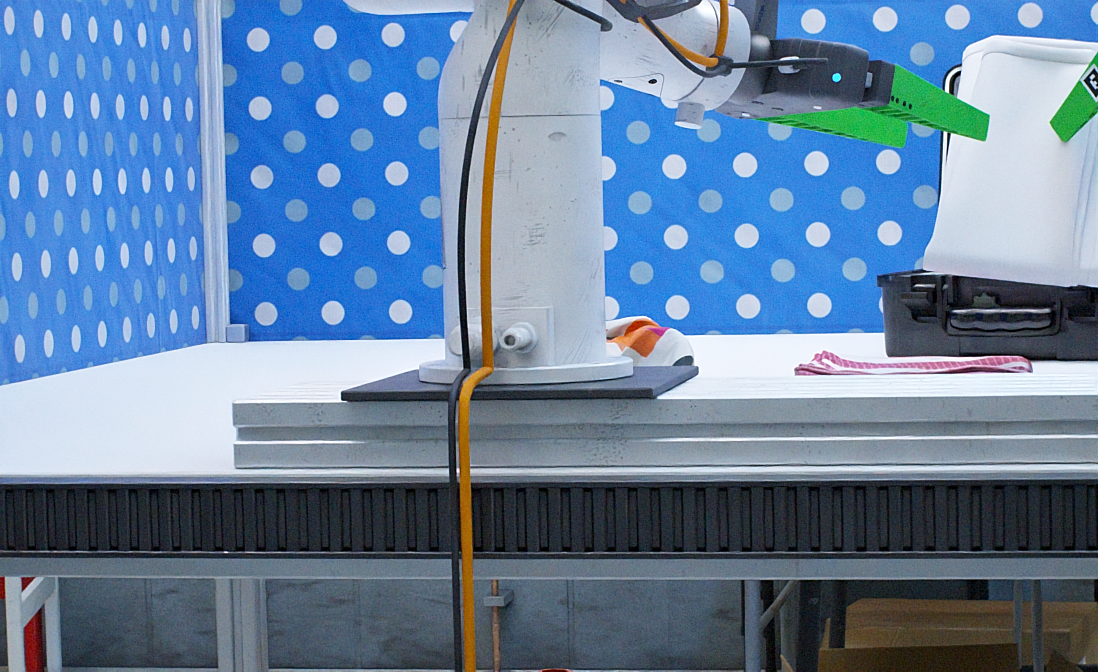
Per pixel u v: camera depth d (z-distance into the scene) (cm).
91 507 174.7
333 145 307.2
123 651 646.5
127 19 285.8
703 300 301.3
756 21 212.7
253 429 177.3
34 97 261.6
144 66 290.6
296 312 309.1
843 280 298.5
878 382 178.4
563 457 173.3
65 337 268.6
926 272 268.8
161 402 230.2
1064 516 164.2
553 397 171.7
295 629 640.3
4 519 175.4
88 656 647.7
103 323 278.5
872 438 170.0
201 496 173.1
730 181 300.0
